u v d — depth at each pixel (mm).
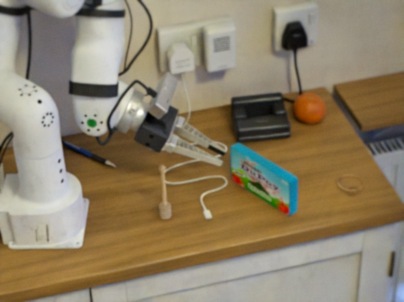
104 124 1678
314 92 2040
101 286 1729
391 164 2127
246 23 1924
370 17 1973
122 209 1811
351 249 1802
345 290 1880
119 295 1751
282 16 1900
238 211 1779
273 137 1921
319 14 1945
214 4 1883
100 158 1915
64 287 1693
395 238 2273
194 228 1755
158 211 1798
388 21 1988
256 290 1828
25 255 1740
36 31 1842
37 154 1645
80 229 1764
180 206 1803
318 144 1907
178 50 1866
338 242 1783
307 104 1925
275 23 1911
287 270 1812
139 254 1717
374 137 2168
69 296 1728
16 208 1717
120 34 1644
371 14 1969
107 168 1905
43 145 1636
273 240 1726
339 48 2006
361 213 1747
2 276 1705
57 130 1646
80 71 1624
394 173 2152
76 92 1640
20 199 1734
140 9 1858
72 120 1983
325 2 1930
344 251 1801
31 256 1736
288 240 1734
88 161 1927
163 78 1717
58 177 1693
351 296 1894
